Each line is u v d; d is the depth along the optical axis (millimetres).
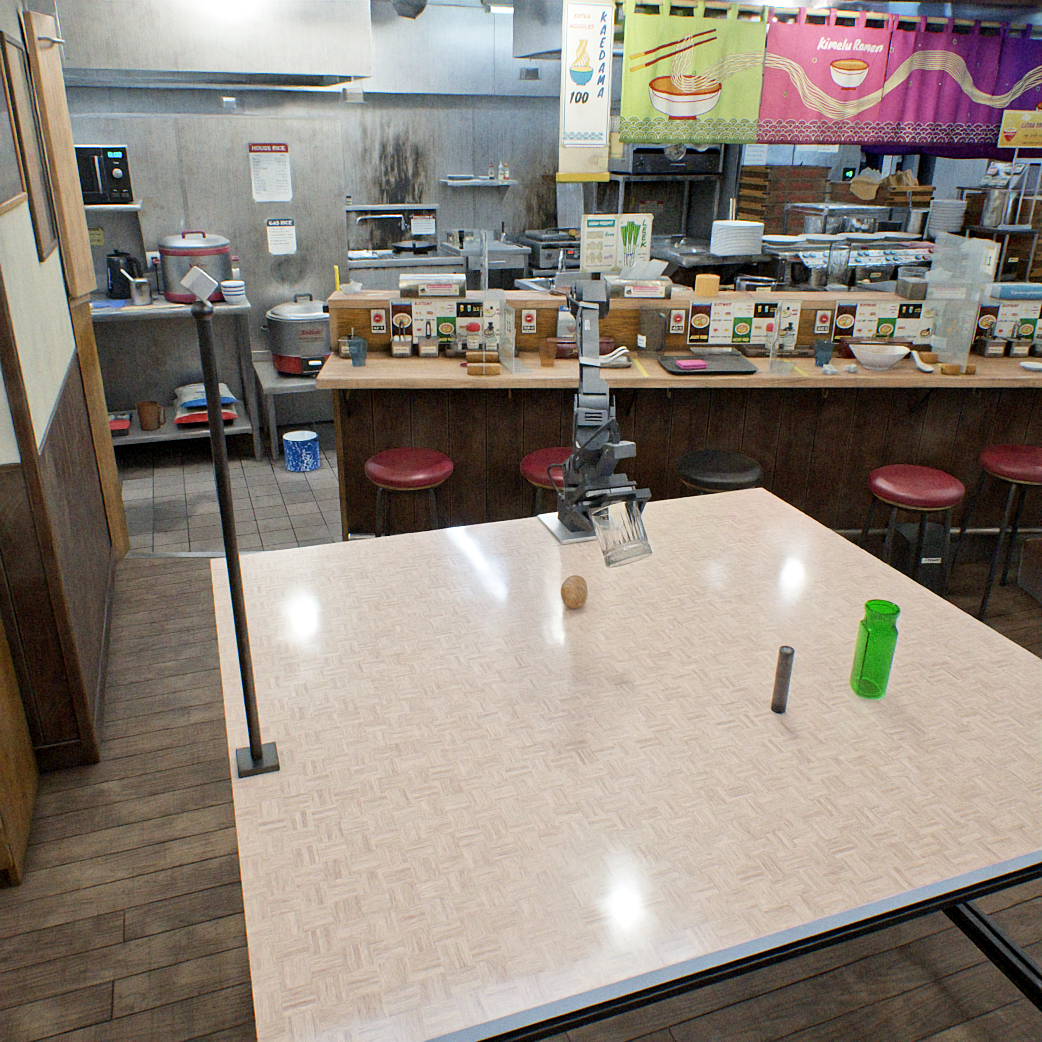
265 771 1349
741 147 7480
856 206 5875
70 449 2917
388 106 7157
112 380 5093
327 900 1130
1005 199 5248
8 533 2297
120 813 2419
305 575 1949
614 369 3261
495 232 7808
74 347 3387
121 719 2802
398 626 1754
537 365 3304
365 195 7345
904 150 6723
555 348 3386
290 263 5192
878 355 3226
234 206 4980
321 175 5076
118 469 4832
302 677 1588
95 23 3904
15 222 2432
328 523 4205
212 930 2070
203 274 1076
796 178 7262
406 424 3540
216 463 1178
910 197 5715
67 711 2525
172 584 3631
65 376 3014
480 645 1693
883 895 1146
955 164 7941
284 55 4199
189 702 2889
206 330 1112
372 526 3701
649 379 3164
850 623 1784
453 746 1416
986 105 4929
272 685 1564
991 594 3627
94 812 2421
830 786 1338
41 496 2283
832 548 2105
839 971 1986
